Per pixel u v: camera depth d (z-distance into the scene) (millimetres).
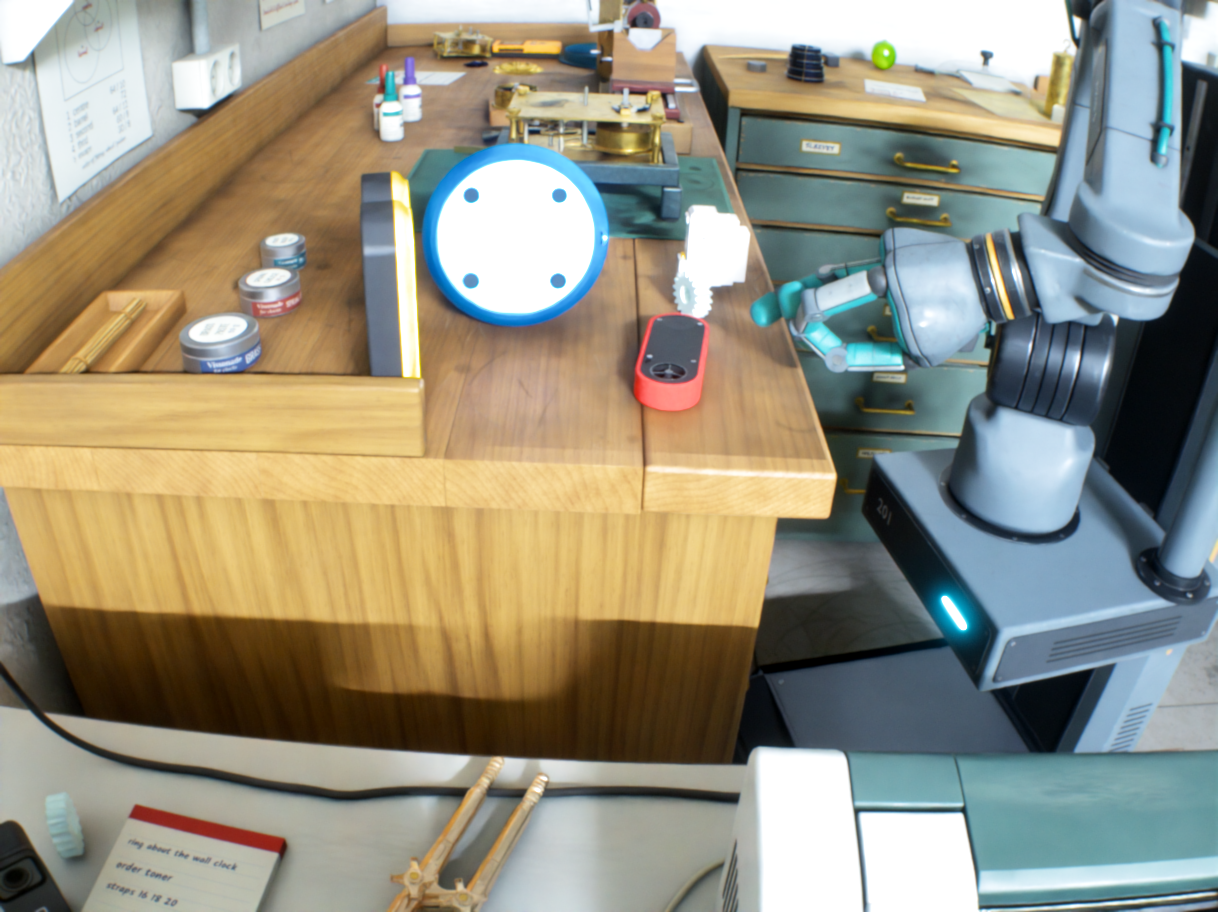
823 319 655
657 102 1040
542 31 1897
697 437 667
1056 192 801
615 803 613
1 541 726
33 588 781
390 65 1737
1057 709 1217
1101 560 943
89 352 716
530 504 653
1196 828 400
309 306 824
